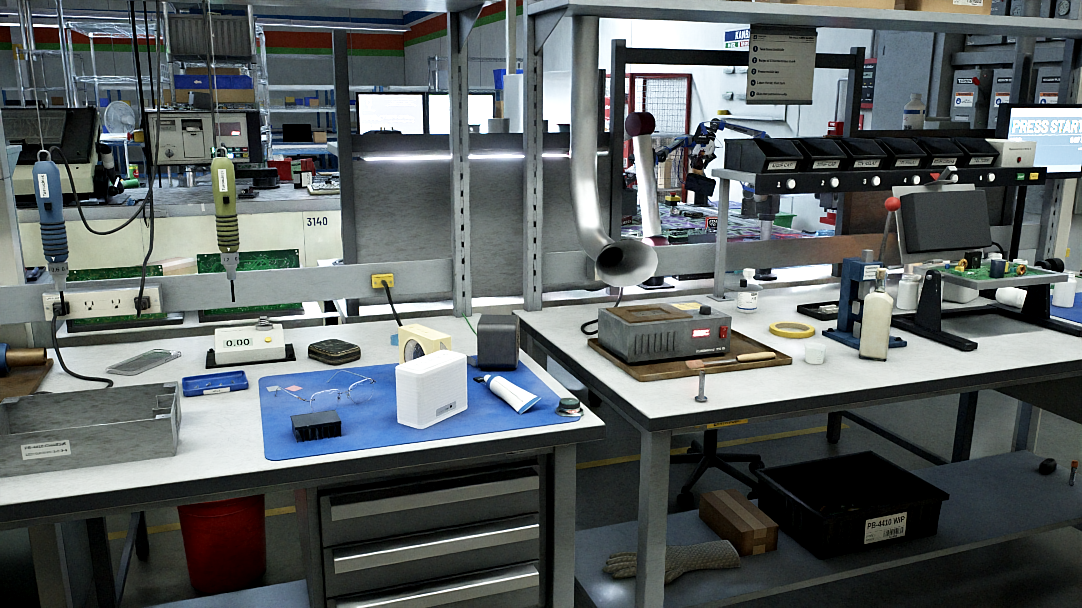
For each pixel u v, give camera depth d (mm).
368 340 1827
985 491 2455
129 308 1737
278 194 4064
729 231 4174
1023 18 2069
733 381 1577
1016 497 2418
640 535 1543
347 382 1553
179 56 4420
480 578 1406
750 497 3008
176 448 1263
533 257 2050
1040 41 4084
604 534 2207
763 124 6364
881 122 4970
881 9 1923
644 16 1923
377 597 1350
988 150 2253
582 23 1886
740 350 1763
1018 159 2256
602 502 3020
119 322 1908
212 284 1831
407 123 4544
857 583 2520
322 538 1314
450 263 2005
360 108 4513
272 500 3018
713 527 2222
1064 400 2159
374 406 1434
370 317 2041
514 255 2141
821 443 3544
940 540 2181
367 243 2006
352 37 18844
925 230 1967
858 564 2068
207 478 1172
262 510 2505
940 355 1742
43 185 1287
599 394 1683
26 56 11868
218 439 1297
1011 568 2601
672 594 1941
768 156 2148
